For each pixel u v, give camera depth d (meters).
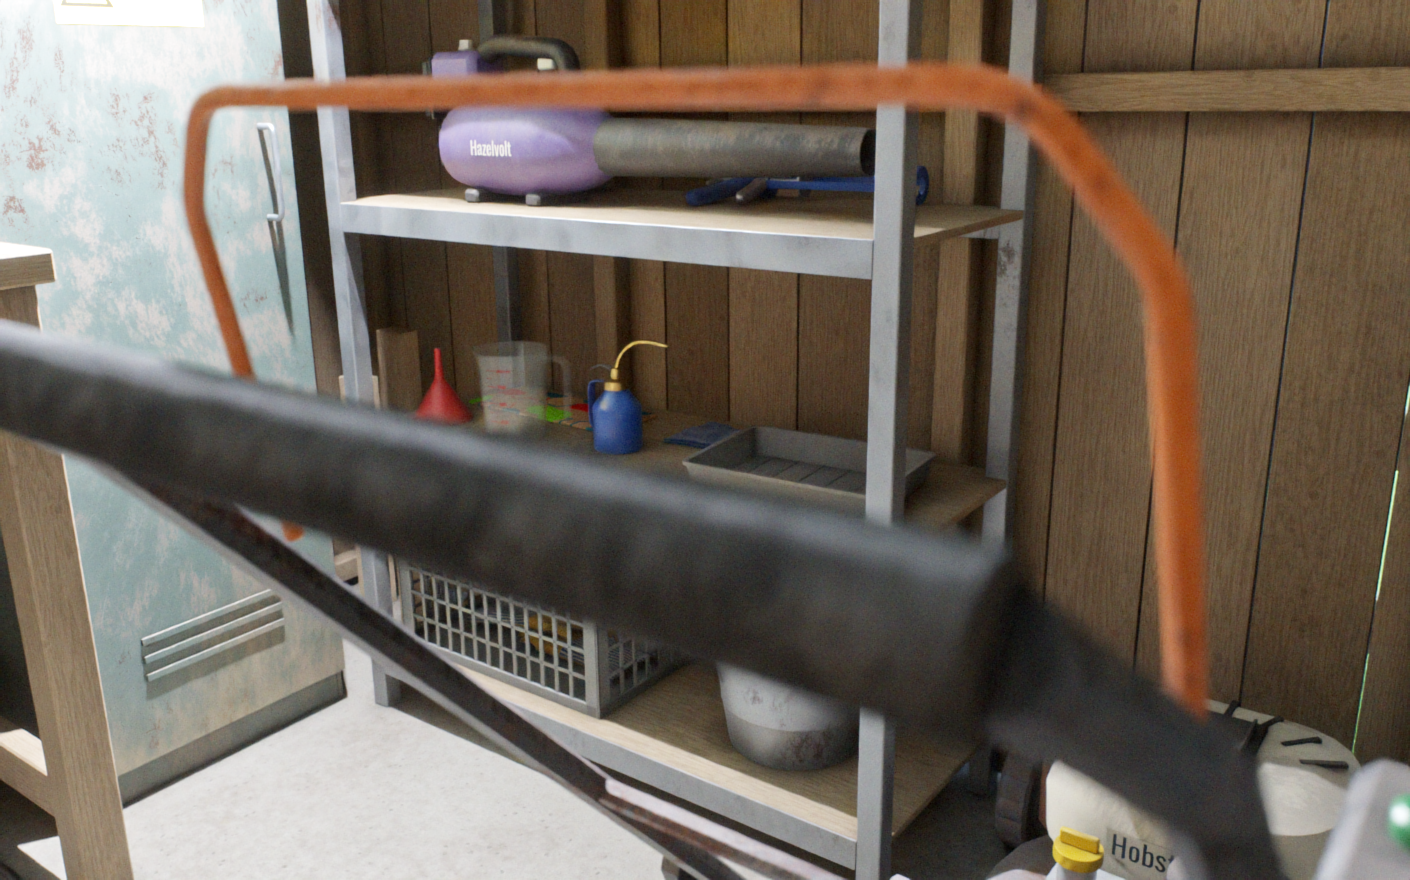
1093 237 1.643
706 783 1.712
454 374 2.518
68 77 1.628
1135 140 1.580
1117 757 0.180
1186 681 0.284
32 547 1.483
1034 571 1.811
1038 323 1.718
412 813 1.847
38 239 1.630
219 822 1.835
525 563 0.201
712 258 1.493
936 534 0.172
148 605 1.844
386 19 2.390
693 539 0.183
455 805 1.865
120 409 0.278
